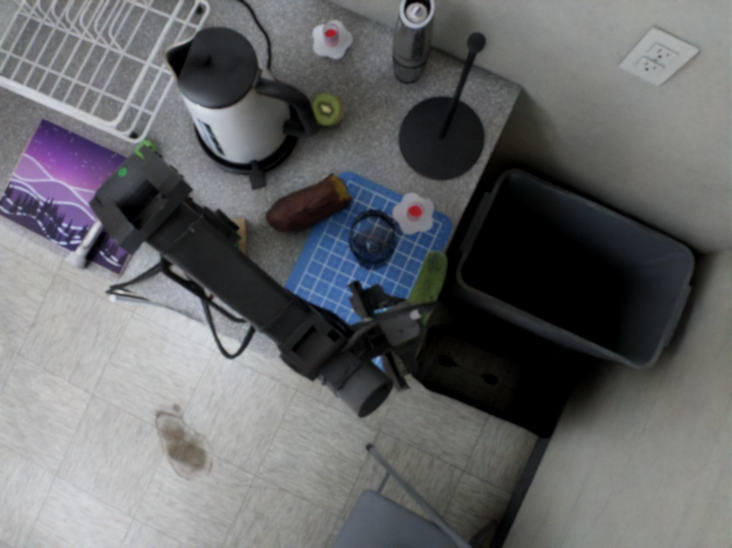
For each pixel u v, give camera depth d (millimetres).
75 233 959
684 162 972
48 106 984
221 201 966
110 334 1855
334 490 1806
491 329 1850
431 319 1854
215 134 843
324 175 969
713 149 890
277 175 970
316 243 957
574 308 1756
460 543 1265
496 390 1832
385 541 1365
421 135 967
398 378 779
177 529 1797
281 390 1836
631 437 1265
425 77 984
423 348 1782
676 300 1196
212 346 1850
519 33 847
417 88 983
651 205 1199
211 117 787
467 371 1838
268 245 959
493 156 1334
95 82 987
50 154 973
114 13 999
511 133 1179
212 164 972
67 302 1866
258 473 1812
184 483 1810
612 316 1469
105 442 1823
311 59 988
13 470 1815
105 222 528
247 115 802
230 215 964
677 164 990
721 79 725
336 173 970
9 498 1807
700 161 943
